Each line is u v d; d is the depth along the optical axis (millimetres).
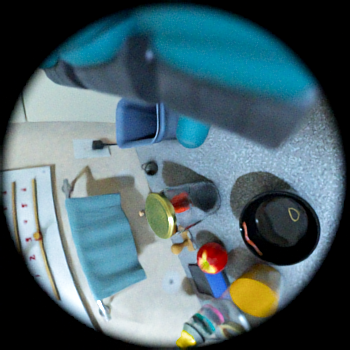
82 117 454
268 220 222
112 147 549
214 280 332
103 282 269
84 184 420
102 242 316
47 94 311
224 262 276
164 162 453
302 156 181
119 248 325
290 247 185
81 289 276
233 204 289
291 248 182
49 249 273
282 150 205
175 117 269
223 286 310
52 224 306
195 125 111
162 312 346
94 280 259
